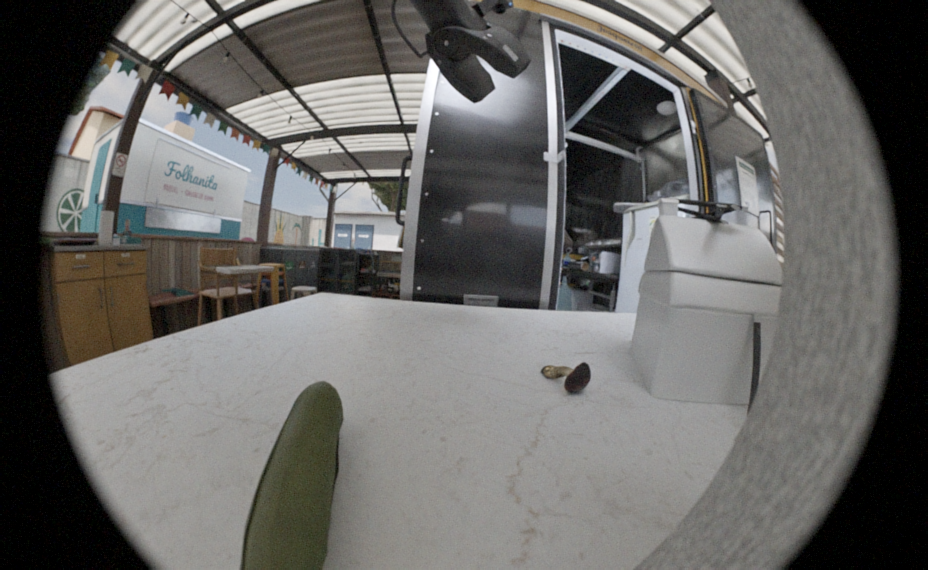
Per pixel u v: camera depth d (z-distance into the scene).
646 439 0.129
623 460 0.113
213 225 2.961
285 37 1.016
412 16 1.135
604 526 0.067
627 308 1.393
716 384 0.150
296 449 0.073
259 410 0.124
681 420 0.140
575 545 0.060
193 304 1.474
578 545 0.060
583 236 3.099
